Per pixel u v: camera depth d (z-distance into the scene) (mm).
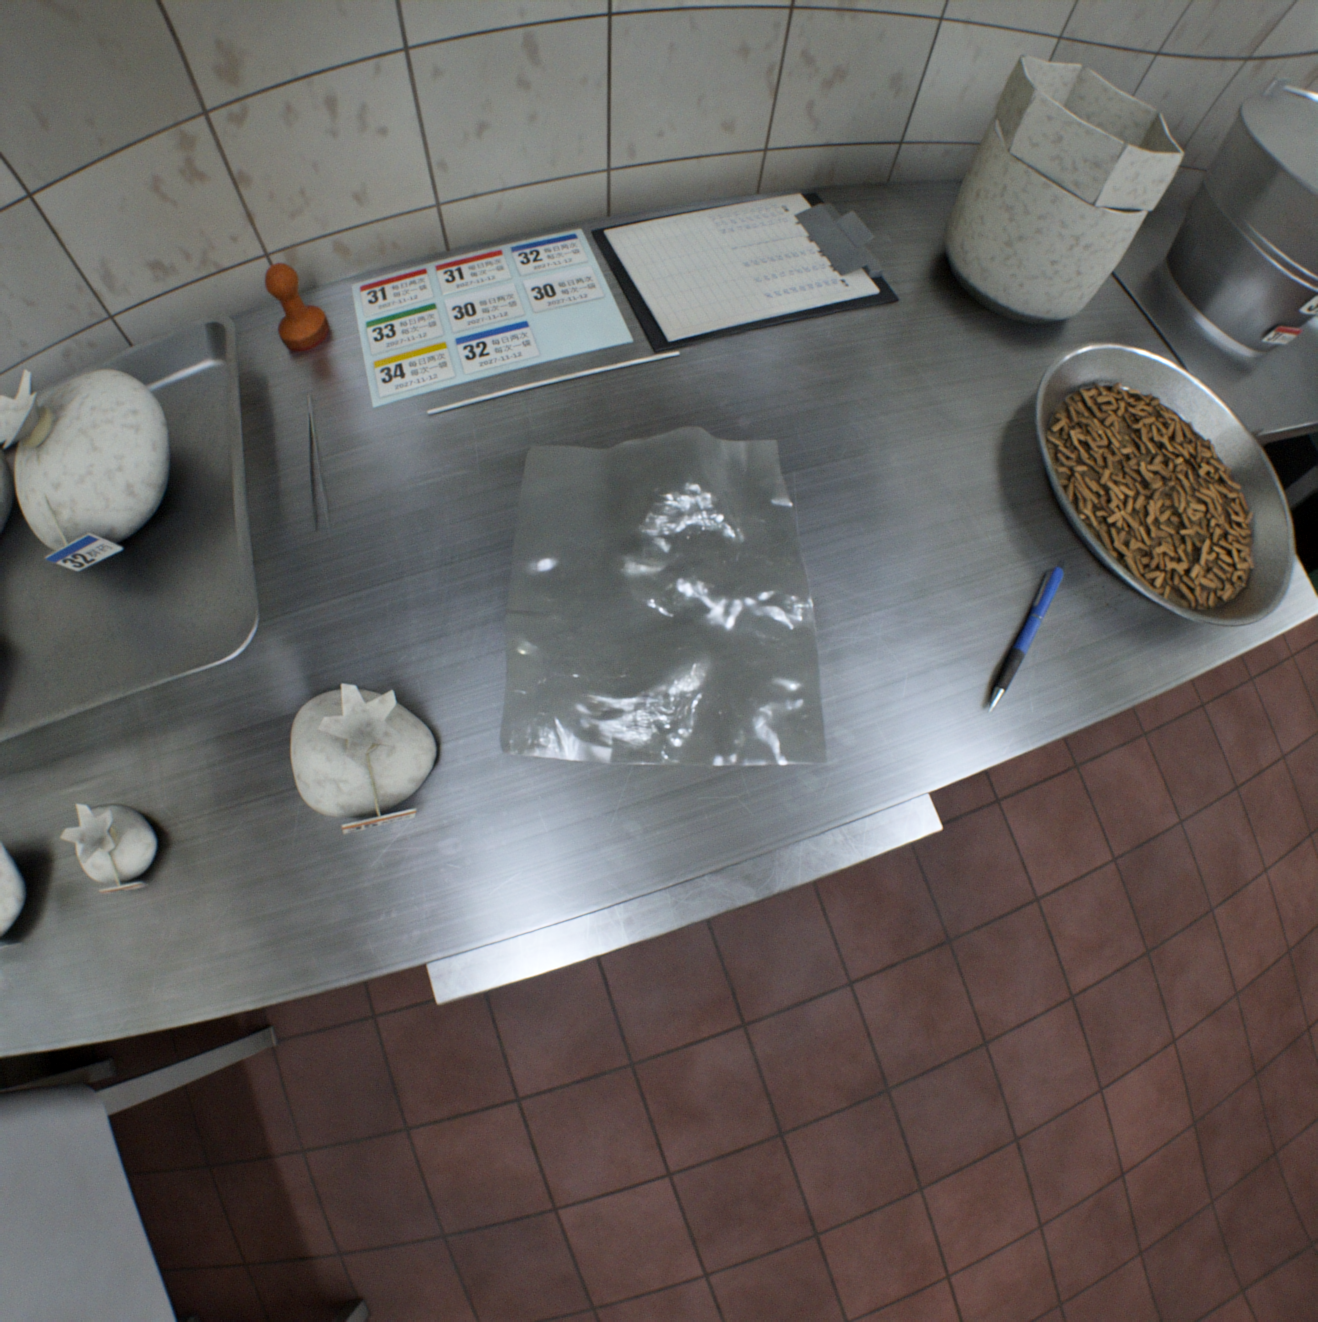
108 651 448
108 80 313
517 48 420
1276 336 557
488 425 517
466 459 506
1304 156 408
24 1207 432
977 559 491
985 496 509
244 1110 1068
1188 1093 1090
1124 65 498
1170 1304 943
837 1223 1036
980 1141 1081
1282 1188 1007
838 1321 971
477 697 448
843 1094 1113
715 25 438
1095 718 453
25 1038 361
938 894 1227
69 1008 371
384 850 415
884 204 622
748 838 424
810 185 623
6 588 463
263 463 503
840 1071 1126
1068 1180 1047
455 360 536
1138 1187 1031
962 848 1255
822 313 561
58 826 410
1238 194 470
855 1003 1164
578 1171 1064
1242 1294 945
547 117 487
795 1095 1112
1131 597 486
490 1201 1041
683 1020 1152
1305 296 488
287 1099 1081
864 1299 985
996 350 561
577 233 589
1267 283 505
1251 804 1287
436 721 442
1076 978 1176
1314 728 1348
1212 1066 1106
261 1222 1000
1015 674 462
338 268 557
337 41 366
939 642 468
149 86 332
